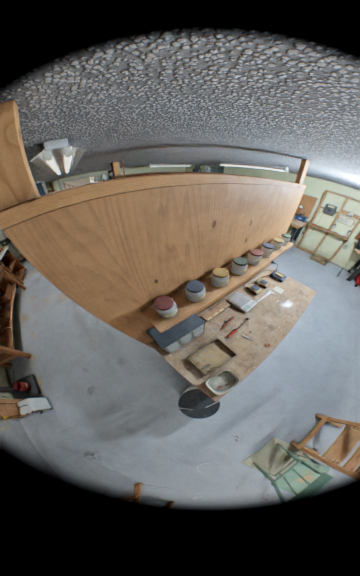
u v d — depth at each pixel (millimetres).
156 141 574
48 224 195
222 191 450
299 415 791
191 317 841
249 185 512
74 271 296
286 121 220
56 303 1788
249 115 223
